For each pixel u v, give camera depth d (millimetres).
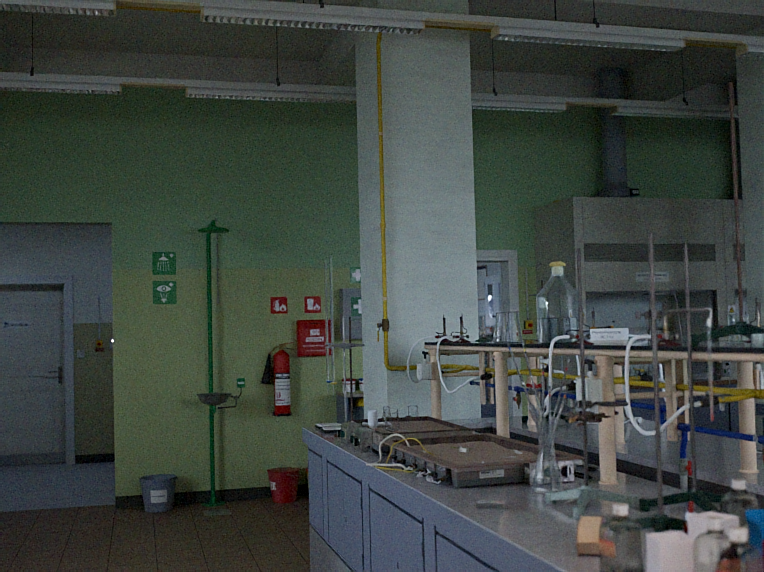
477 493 3021
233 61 8050
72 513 7415
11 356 10353
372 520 3810
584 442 2708
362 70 5984
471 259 5677
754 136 6763
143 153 7808
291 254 8096
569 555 2167
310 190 8170
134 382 7691
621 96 8652
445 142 5673
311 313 8115
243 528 6703
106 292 10544
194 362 7828
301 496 7967
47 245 10402
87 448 10400
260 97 6696
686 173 9183
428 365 4939
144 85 6496
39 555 5988
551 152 8805
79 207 7648
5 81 6223
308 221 8151
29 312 10428
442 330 5603
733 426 8257
